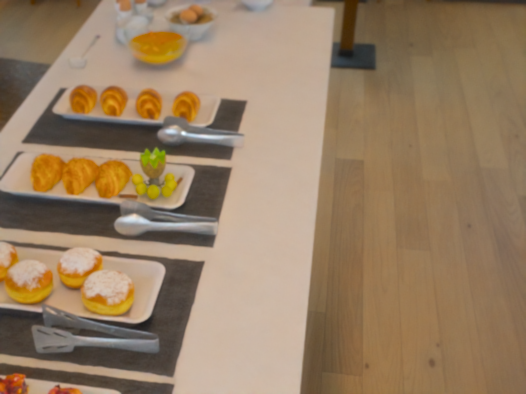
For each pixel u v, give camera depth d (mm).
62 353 1284
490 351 2803
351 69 4763
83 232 1557
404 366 2755
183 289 1406
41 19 5588
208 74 2157
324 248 3321
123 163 1675
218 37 2369
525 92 4449
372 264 3224
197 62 2225
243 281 1431
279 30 2401
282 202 1637
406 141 4036
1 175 1743
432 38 5115
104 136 1874
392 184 3710
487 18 5370
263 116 1949
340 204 3586
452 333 2883
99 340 1260
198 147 1818
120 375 1250
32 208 1631
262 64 2201
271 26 2429
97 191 1659
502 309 2981
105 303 1304
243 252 1502
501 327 2901
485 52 4912
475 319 2940
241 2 2608
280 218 1590
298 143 1835
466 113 4264
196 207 1618
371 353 2811
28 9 5760
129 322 1332
